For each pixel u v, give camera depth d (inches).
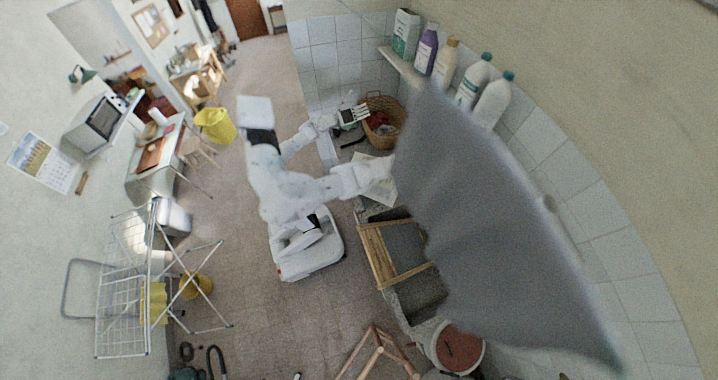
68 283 22.17
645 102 8.91
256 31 169.62
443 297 42.07
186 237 68.59
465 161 8.93
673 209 8.01
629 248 12.10
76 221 28.70
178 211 64.69
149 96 107.17
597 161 14.59
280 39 168.45
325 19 32.96
